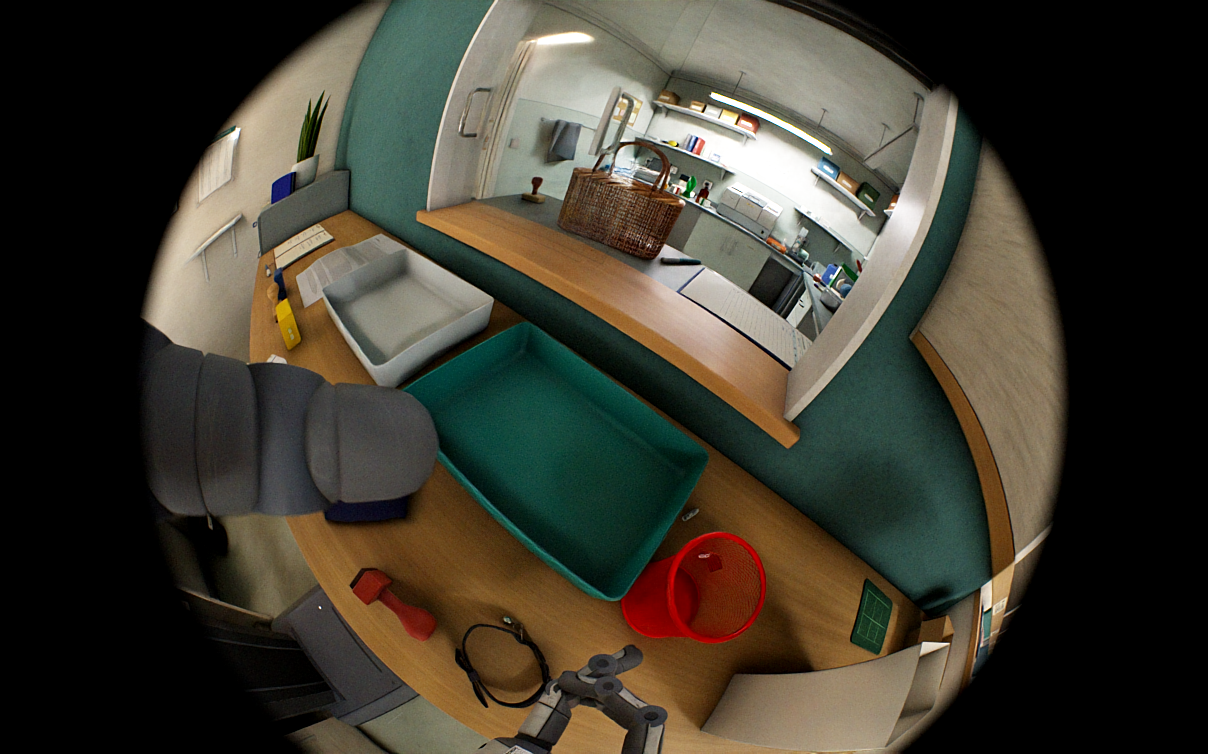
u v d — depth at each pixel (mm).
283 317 229
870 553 303
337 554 165
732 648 209
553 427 335
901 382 195
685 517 305
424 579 192
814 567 294
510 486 276
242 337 584
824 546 321
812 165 1707
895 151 400
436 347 330
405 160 388
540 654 171
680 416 398
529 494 277
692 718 144
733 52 728
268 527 536
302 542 148
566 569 199
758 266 2276
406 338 352
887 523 265
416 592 181
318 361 280
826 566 297
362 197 563
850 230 1884
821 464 306
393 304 387
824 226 1990
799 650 204
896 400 207
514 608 204
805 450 313
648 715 82
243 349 618
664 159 430
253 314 256
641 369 392
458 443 287
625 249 563
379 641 130
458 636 169
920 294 140
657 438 341
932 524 198
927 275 123
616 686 107
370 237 522
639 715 83
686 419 395
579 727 129
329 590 136
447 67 195
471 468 275
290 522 152
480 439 298
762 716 98
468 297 401
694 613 232
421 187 413
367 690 260
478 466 279
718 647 210
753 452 361
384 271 409
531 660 173
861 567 303
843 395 251
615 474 319
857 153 1222
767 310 571
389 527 209
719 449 390
